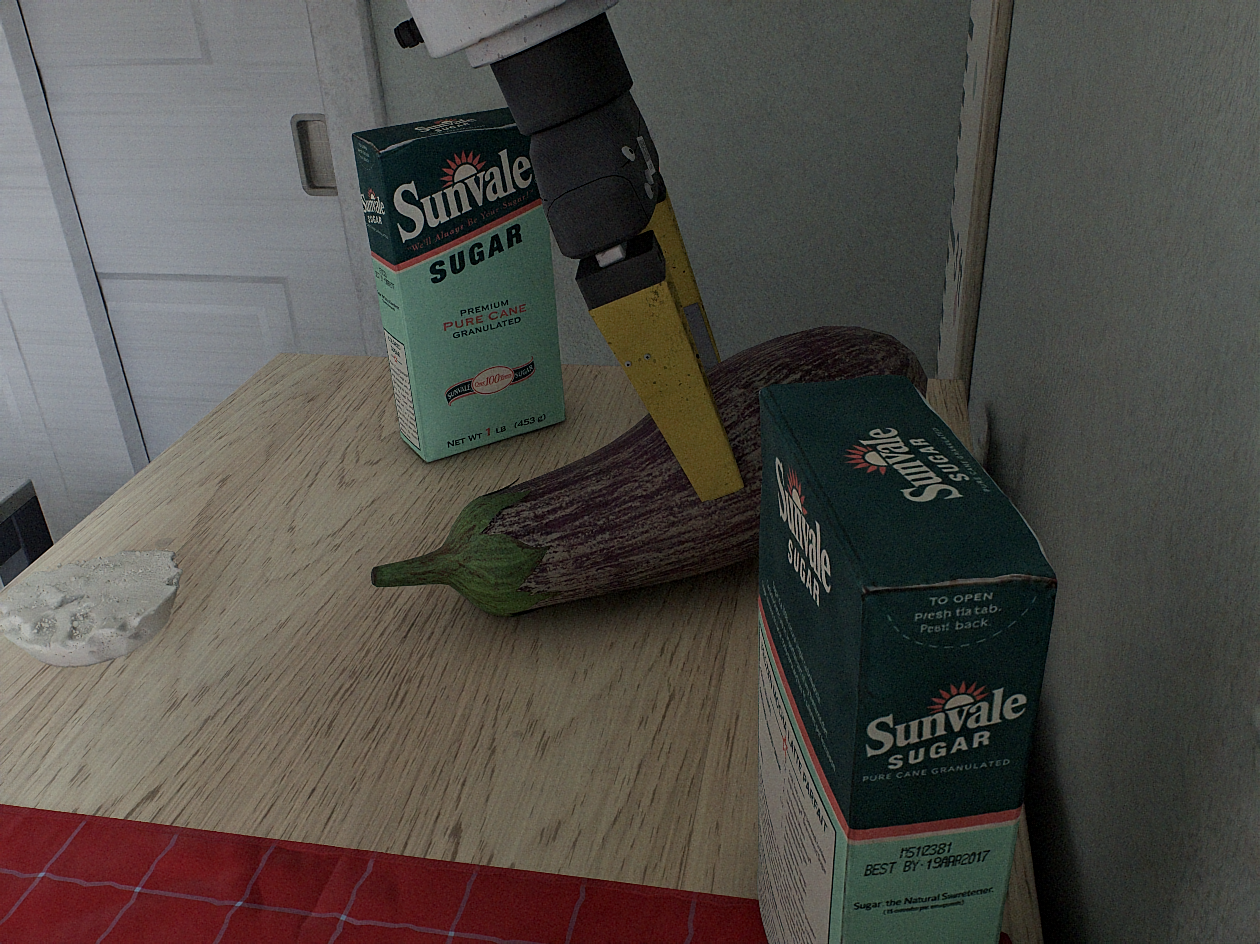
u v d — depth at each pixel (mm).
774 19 972
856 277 1068
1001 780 232
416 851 384
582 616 498
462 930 354
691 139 1035
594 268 408
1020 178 615
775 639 287
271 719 447
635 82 1020
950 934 253
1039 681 220
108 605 414
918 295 1065
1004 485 608
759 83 1000
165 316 1302
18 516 920
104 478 1384
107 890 374
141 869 381
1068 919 387
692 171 1049
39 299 1273
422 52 1043
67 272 1249
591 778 411
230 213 1220
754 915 355
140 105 1179
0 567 942
